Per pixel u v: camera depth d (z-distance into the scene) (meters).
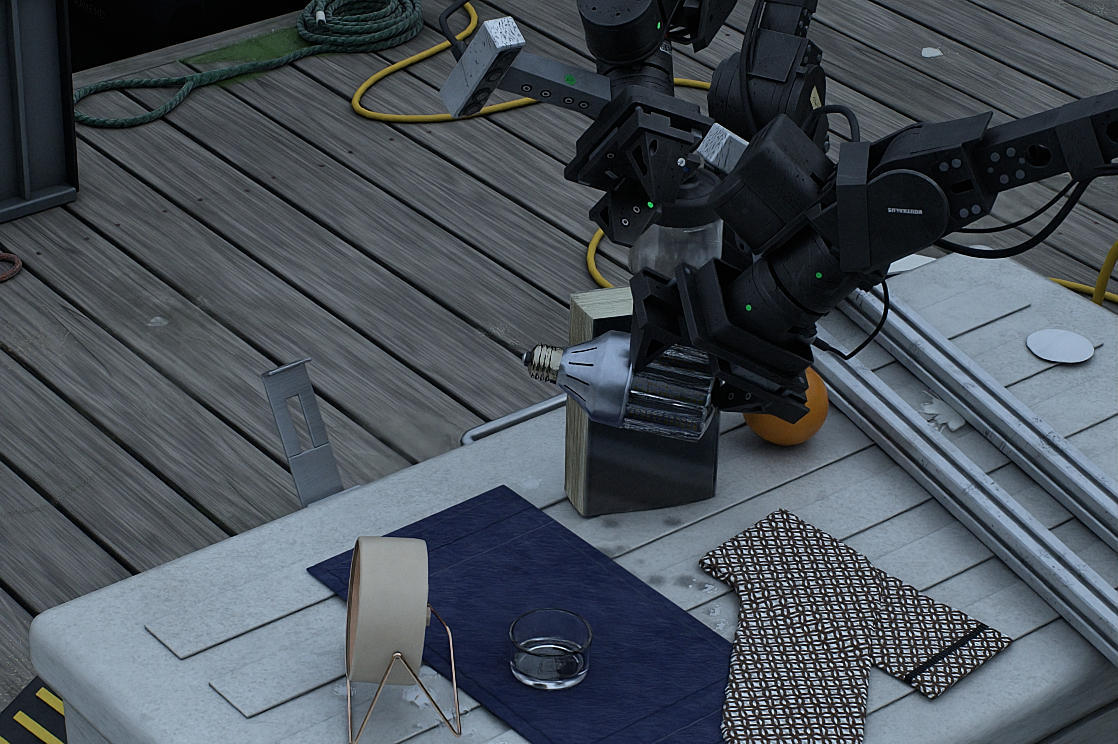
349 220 3.845
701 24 2.139
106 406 3.422
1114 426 2.380
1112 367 2.462
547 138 4.078
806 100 2.427
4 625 3.042
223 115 4.105
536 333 3.603
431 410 3.438
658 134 2.057
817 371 2.410
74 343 3.545
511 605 2.125
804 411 1.996
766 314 1.929
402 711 2.017
